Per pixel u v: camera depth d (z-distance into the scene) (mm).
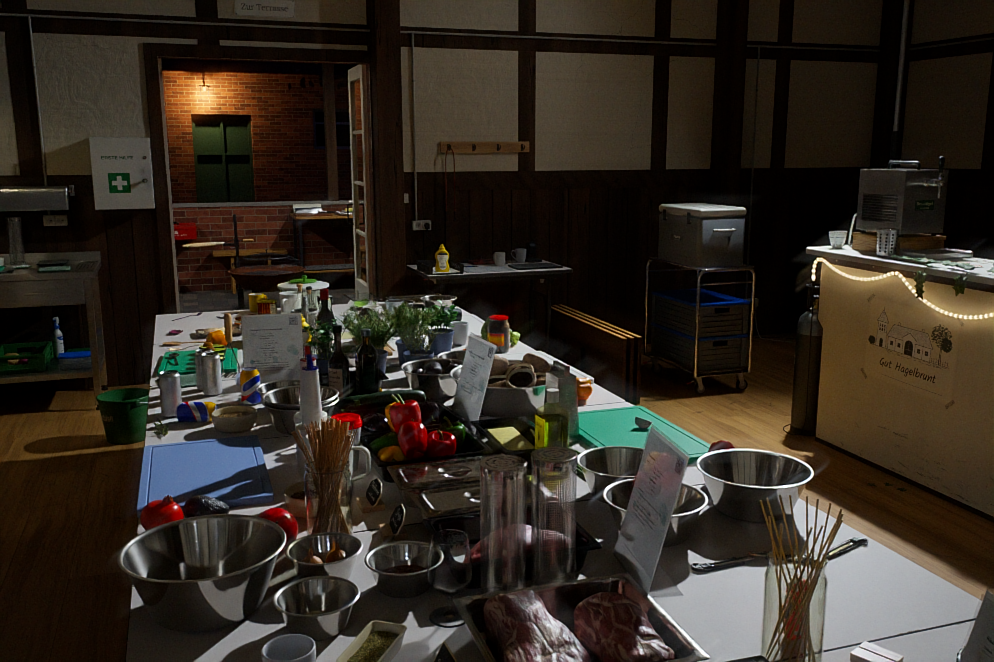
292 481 2499
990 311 4016
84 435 5313
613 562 2012
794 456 4944
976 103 7258
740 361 6229
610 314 7575
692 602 1837
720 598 1853
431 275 6320
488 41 6808
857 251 4878
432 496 2218
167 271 6349
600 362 6130
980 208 7288
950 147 7526
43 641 3111
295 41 6359
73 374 5735
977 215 7319
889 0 7806
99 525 4055
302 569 1879
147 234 6276
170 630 1734
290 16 6314
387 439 2616
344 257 11063
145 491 2374
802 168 7929
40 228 6052
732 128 7425
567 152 7182
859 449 4859
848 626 1747
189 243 10340
